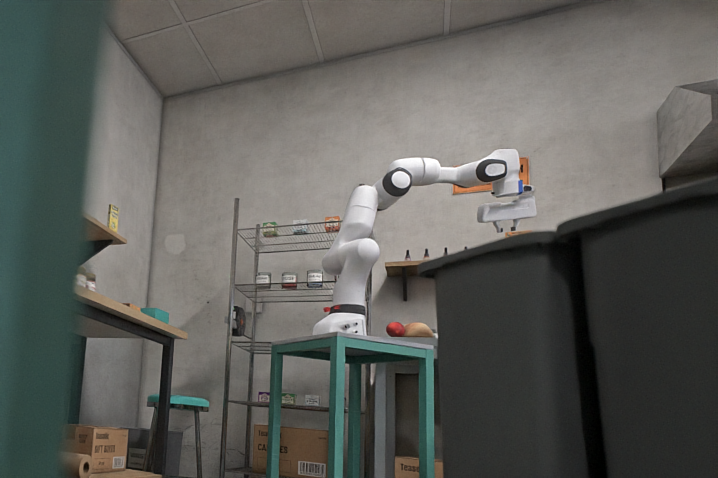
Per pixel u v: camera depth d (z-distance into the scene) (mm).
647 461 794
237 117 3483
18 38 188
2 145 183
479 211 2303
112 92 3179
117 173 3227
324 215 3115
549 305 963
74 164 197
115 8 2987
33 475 176
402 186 2141
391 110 3046
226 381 2682
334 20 2940
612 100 2597
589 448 940
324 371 2967
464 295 1092
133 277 3395
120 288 3253
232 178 3424
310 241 2887
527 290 982
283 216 3227
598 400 955
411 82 3024
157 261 3570
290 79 3359
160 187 3659
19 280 171
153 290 3546
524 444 959
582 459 935
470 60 2906
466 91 2887
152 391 3423
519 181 2238
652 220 814
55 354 186
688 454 754
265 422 3066
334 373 1880
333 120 3189
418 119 2972
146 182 3553
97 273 3031
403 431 2743
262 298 3188
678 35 2536
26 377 173
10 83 186
